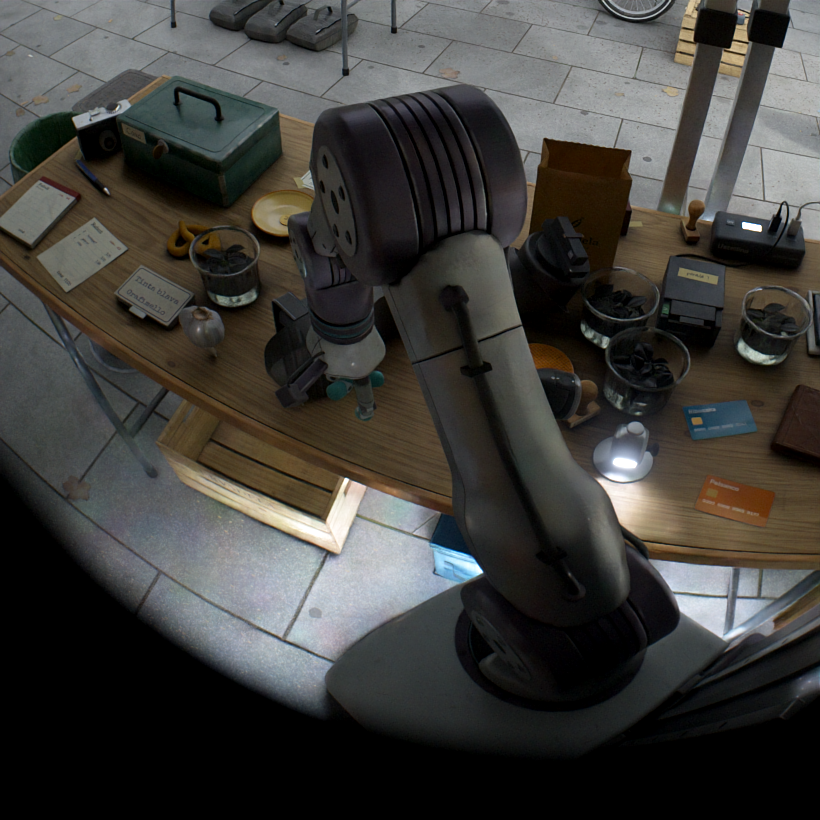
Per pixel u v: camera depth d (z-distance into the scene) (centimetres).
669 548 53.3
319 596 86.3
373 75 289.0
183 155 89.1
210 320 63.3
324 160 29.6
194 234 84.2
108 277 70.9
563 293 78.6
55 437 94.1
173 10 294.2
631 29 379.3
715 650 32.8
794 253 97.7
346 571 94.3
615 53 346.9
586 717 26.4
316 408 63.5
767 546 53.3
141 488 94.2
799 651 18.9
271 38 297.3
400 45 319.9
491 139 30.6
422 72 298.7
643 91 312.6
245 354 67.7
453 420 27.7
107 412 87.0
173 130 91.7
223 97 103.3
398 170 27.7
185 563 81.3
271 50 294.3
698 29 99.2
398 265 28.0
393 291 29.5
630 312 80.5
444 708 25.7
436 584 96.6
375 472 57.6
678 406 72.6
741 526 56.1
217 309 72.9
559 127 273.3
